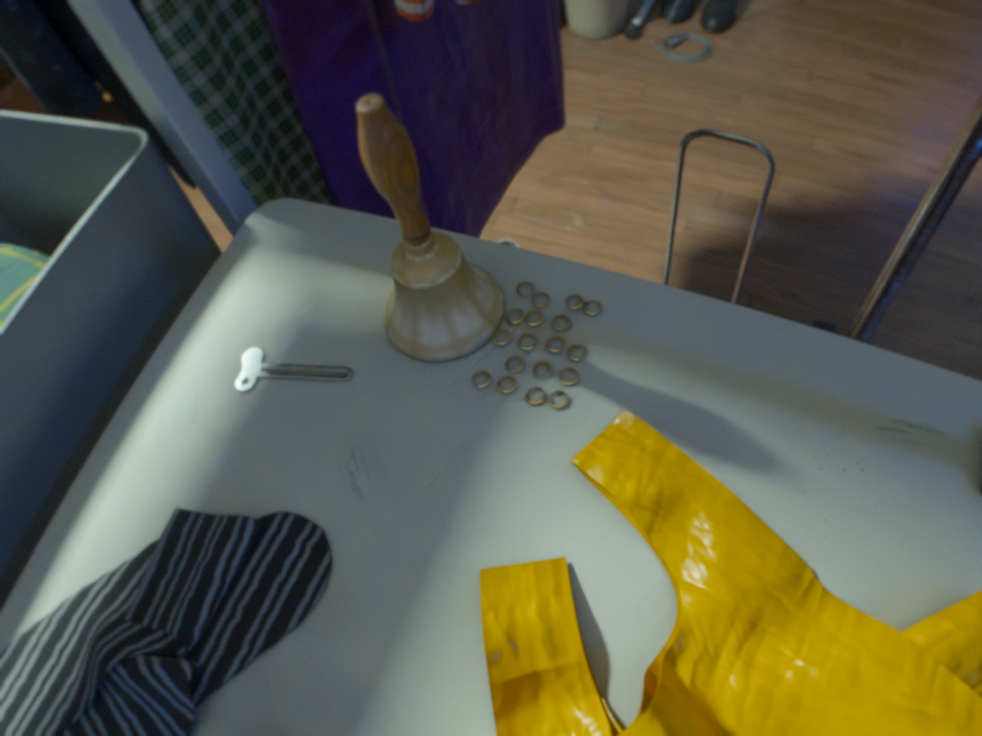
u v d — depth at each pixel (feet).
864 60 5.199
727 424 1.230
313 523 1.178
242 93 1.612
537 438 1.232
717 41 5.320
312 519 1.189
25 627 1.128
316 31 1.357
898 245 2.091
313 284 1.392
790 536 1.146
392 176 0.944
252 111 1.675
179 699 1.023
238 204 1.578
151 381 1.320
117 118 5.350
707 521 1.133
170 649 1.078
